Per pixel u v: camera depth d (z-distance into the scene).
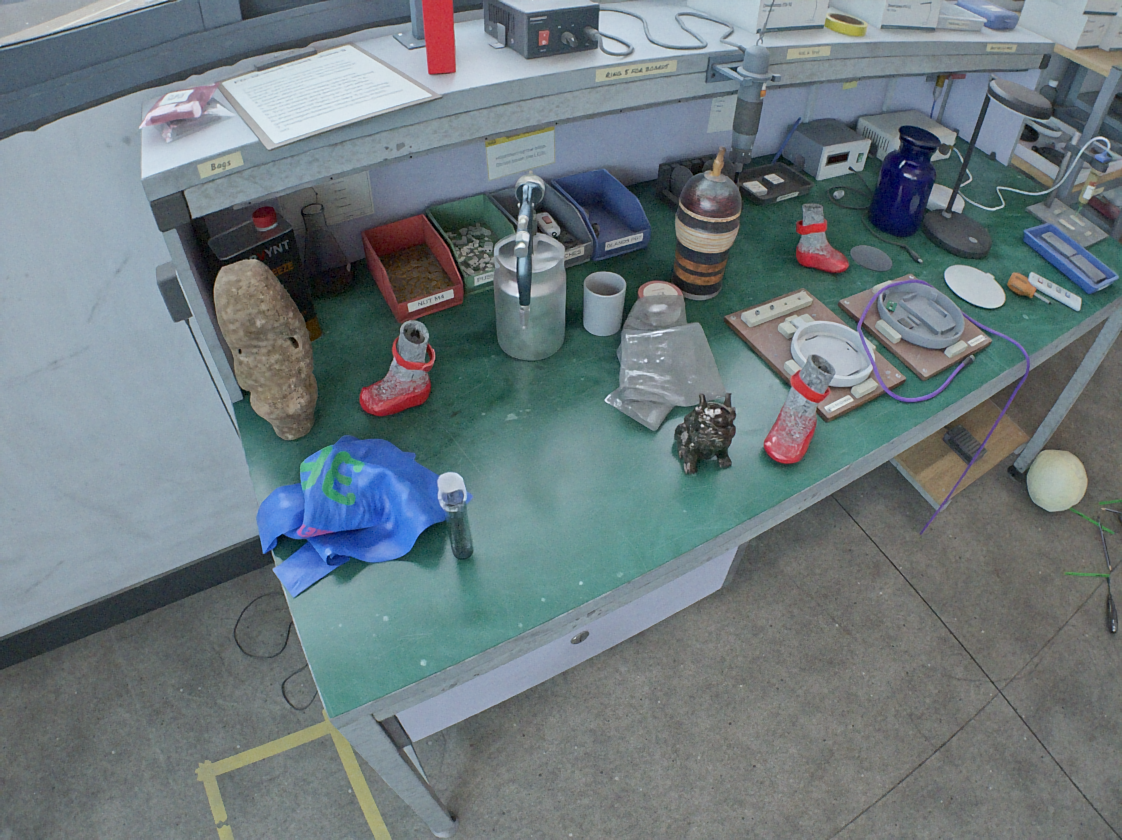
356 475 0.745
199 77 0.833
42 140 0.760
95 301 0.964
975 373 0.980
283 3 0.863
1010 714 1.350
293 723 1.341
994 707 1.365
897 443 0.904
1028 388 2.088
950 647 1.477
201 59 0.818
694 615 1.548
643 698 1.414
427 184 1.095
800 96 1.356
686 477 0.837
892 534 1.699
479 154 1.104
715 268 1.023
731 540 0.814
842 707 1.391
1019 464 1.792
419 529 0.727
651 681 1.440
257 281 0.679
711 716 1.386
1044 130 1.661
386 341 0.989
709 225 0.957
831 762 1.308
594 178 1.205
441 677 0.674
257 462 0.834
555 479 0.831
